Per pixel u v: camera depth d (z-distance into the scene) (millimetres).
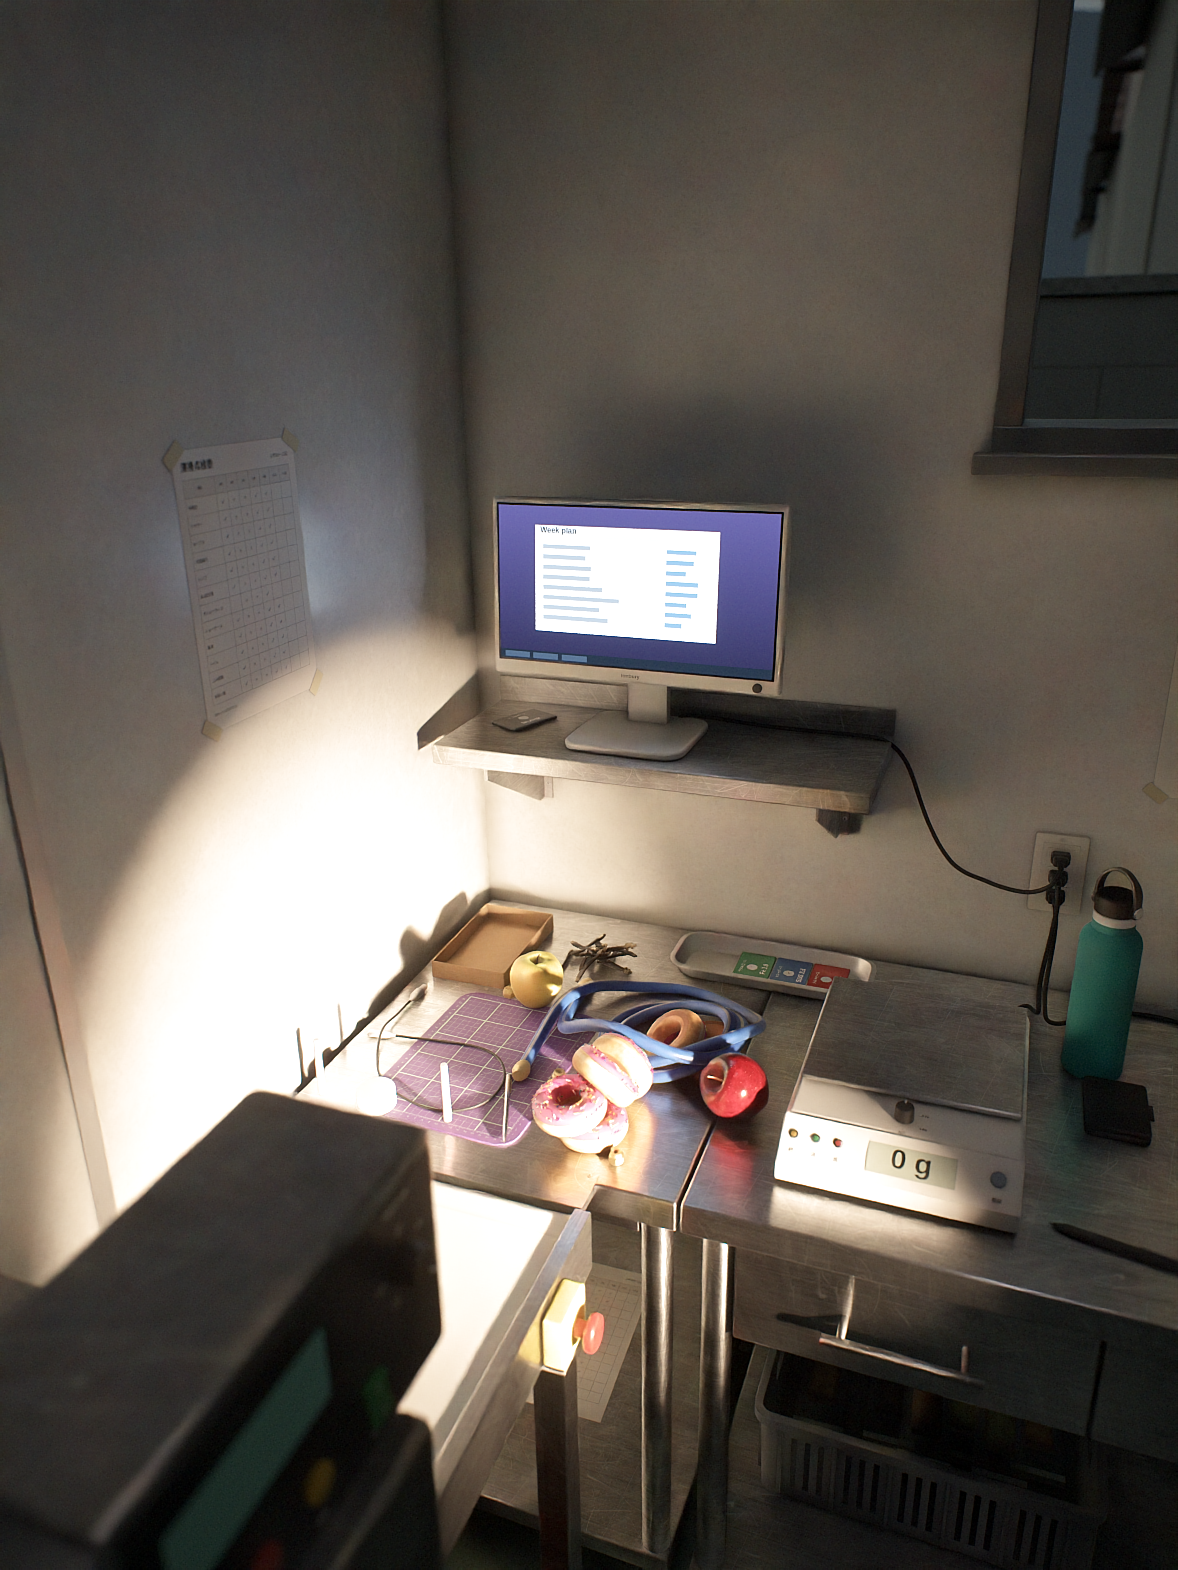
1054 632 1529
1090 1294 1149
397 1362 738
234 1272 632
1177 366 3381
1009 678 1569
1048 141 1344
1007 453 1454
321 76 1310
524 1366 1108
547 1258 1195
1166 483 1424
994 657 1567
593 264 1578
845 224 1453
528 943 1780
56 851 1067
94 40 1008
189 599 1198
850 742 1628
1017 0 1315
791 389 1542
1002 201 1385
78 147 1004
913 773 1630
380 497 1525
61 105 983
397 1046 1573
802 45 1404
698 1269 1985
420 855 1744
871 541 1572
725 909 1847
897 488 1537
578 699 1807
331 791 1492
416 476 1607
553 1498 1222
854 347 1497
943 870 1695
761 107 1442
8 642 991
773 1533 1547
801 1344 1309
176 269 1129
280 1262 638
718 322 1546
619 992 1694
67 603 1047
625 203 1537
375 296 1461
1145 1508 1574
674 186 1508
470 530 1779
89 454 1052
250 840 1342
